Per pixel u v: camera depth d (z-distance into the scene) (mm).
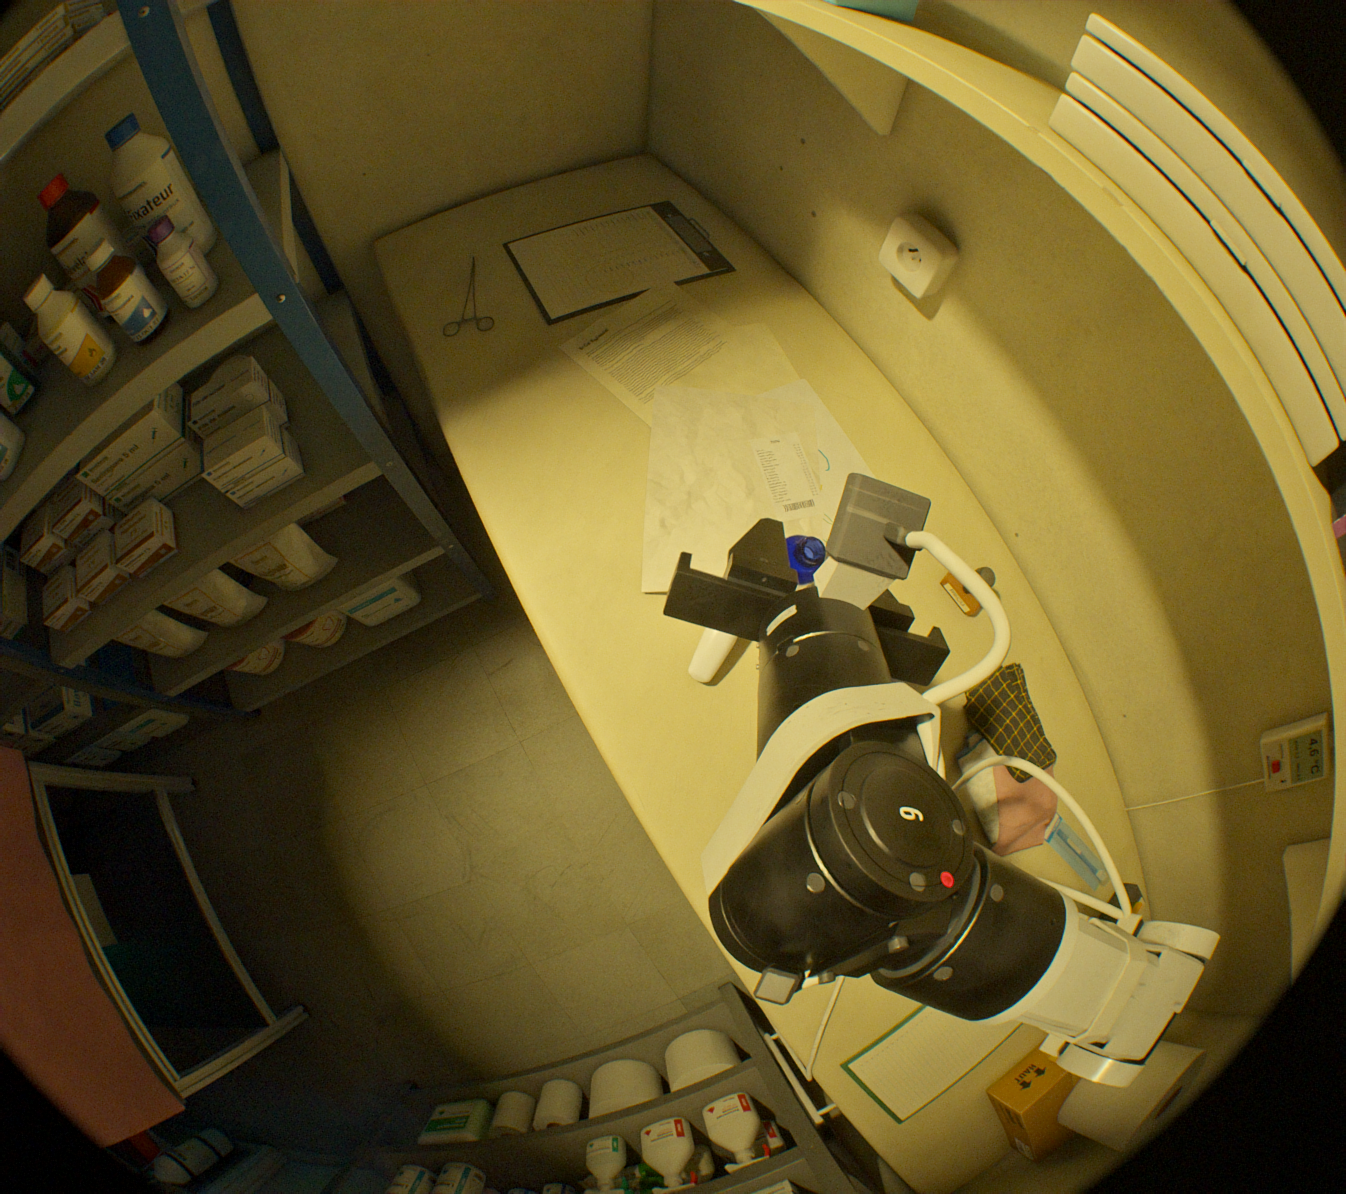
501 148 804
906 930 96
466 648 1448
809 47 319
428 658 1434
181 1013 678
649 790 511
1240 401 99
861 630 206
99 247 271
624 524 620
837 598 224
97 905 761
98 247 271
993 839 454
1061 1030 73
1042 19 182
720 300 761
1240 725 254
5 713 518
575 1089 834
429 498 915
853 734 146
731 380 700
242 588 926
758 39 511
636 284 764
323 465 738
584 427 669
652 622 578
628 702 546
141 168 286
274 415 729
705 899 464
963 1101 286
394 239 827
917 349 630
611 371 702
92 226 297
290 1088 764
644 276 772
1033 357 457
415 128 680
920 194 480
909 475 654
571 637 571
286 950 1040
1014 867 114
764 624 242
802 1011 400
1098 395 391
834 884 106
